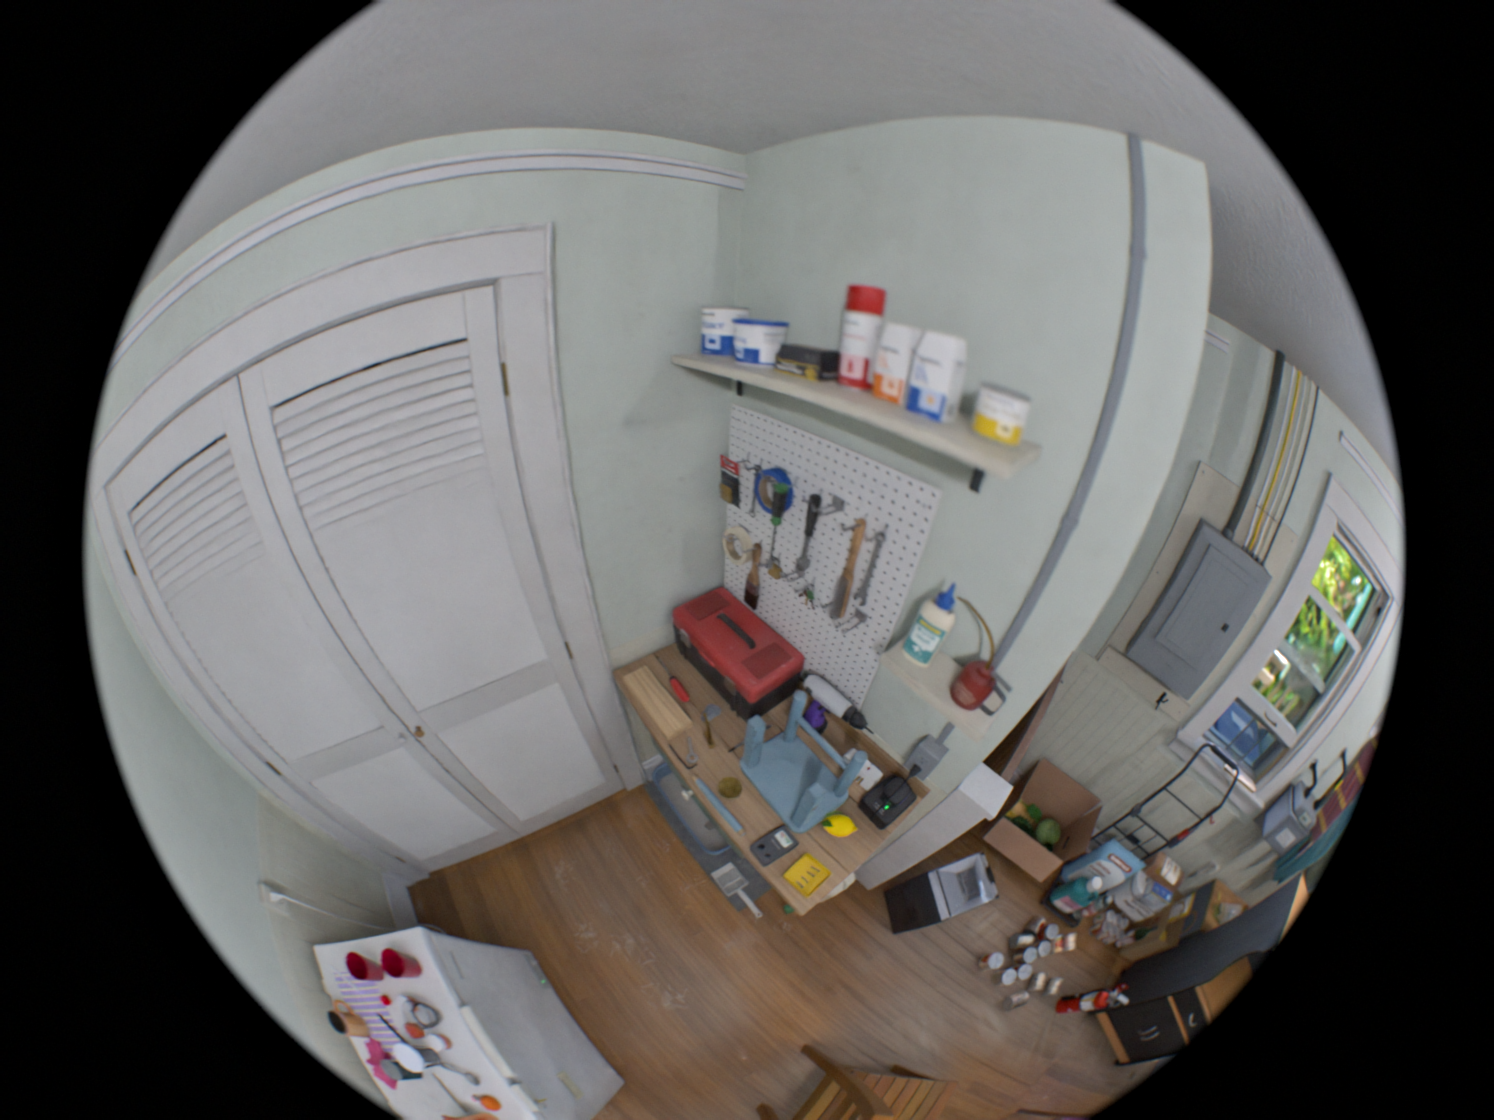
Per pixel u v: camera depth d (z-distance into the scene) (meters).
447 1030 0.245
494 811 1.200
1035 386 0.466
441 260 0.453
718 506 1.224
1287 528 0.408
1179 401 0.288
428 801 0.968
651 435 0.962
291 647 0.527
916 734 0.886
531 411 0.728
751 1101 0.460
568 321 0.694
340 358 0.420
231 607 0.369
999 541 0.600
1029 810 1.440
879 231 0.551
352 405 0.481
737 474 1.002
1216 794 0.632
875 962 1.019
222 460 0.286
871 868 1.239
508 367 0.651
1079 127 0.189
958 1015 0.707
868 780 0.916
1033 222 0.348
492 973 0.584
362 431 0.519
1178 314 0.239
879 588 0.830
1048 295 0.389
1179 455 0.764
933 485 0.676
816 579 0.986
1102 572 0.457
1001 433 0.433
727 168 0.676
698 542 1.244
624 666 1.258
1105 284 0.311
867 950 1.072
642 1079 0.521
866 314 0.541
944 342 0.444
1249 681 0.586
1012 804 1.336
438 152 0.321
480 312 0.571
